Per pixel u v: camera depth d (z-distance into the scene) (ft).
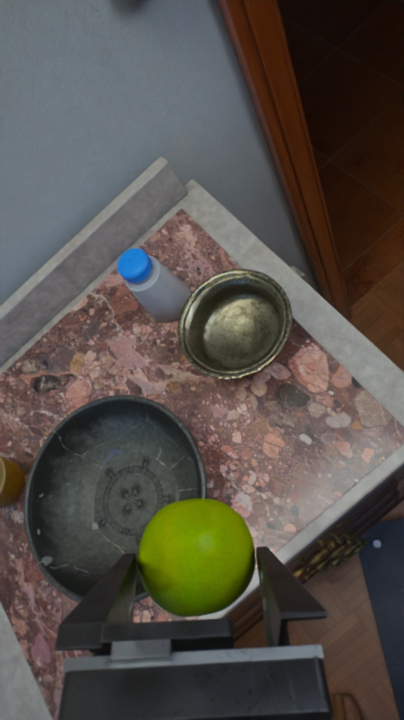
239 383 2.004
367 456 1.758
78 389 2.262
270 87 2.311
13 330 2.348
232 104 2.335
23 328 2.376
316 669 0.637
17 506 2.188
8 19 1.590
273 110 2.413
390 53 5.717
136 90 2.010
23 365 2.413
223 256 2.208
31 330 2.416
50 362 2.362
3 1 1.549
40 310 2.360
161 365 2.152
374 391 1.824
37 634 1.980
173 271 2.276
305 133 2.699
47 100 1.836
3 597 2.080
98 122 2.012
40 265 2.339
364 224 5.198
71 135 1.984
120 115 2.046
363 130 5.537
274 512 1.810
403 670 3.912
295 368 1.943
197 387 2.062
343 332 1.929
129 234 2.352
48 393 2.313
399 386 1.799
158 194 2.285
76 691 0.628
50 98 1.837
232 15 1.943
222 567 0.936
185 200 2.385
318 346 1.938
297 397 1.907
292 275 2.076
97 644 0.670
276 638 0.750
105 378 2.230
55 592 2.007
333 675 4.101
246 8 1.967
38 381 2.353
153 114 2.131
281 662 0.645
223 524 0.969
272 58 2.226
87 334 2.337
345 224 5.272
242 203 2.863
